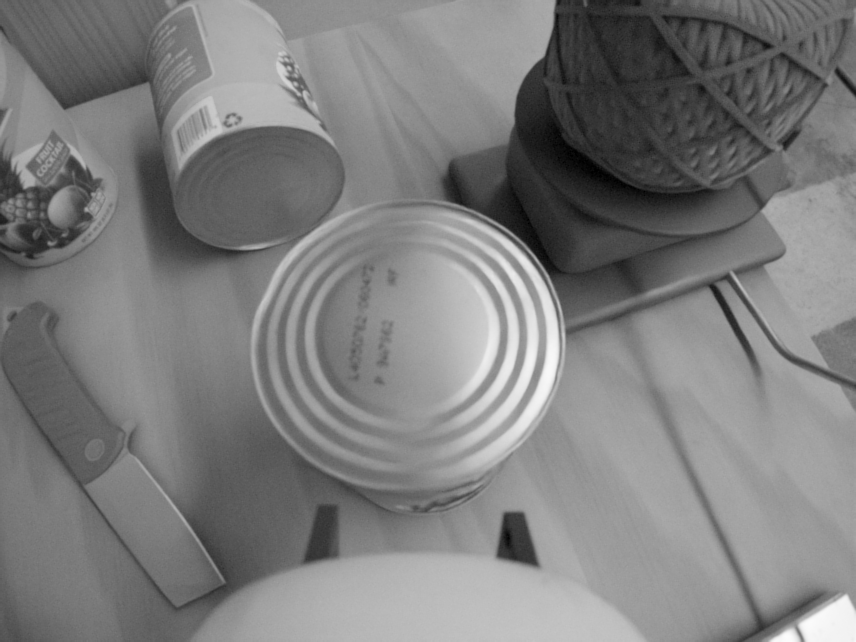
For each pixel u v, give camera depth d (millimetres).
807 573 182
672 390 216
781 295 235
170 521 193
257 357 120
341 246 132
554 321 122
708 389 216
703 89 130
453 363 118
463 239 132
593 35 139
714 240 234
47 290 246
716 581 183
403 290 126
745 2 120
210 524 197
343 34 322
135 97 304
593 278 227
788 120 142
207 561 187
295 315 124
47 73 293
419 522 197
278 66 216
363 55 312
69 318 239
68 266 252
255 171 207
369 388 116
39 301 234
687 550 189
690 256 231
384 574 64
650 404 214
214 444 211
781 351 208
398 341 120
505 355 118
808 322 1043
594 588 184
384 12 733
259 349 121
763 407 212
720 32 120
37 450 211
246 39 216
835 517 190
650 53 130
